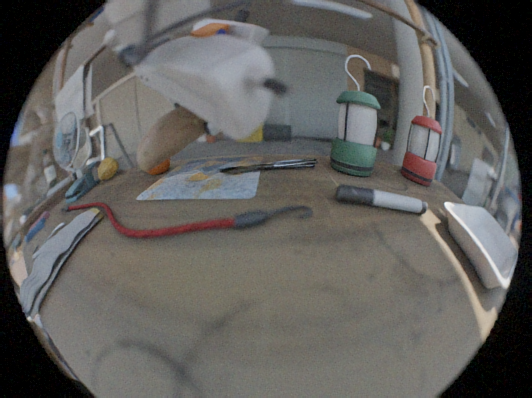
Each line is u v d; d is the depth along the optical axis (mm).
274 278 97
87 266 86
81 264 85
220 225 134
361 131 206
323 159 327
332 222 143
